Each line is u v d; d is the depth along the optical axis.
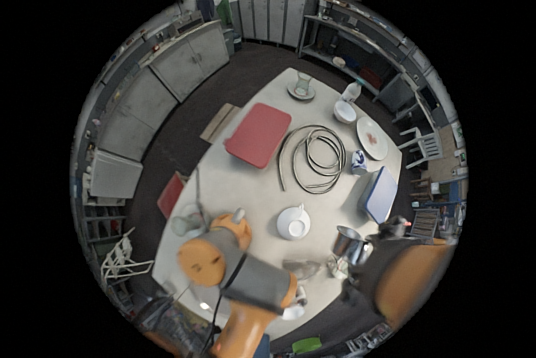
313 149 0.377
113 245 0.627
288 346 0.702
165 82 0.763
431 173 0.744
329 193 0.359
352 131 0.388
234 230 0.273
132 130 0.733
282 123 0.319
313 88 0.414
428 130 0.648
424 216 0.749
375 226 0.341
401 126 1.239
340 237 0.167
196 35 0.528
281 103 0.400
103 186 0.466
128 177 0.877
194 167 1.126
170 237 0.337
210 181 0.364
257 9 0.560
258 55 1.376
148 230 1.023
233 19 0.769
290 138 0.381
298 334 0.794
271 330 0.273
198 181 0.364
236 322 0.091
